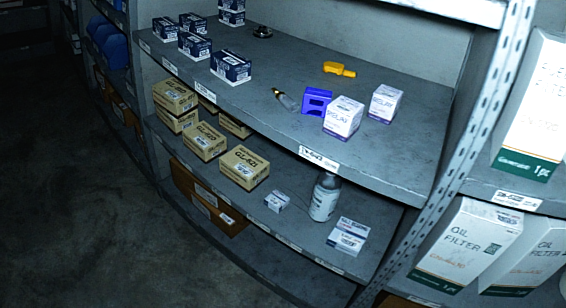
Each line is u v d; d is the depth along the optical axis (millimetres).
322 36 898
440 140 454
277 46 837
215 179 646
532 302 235
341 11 852
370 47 813
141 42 712
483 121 270
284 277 608
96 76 1310
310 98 502
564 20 509
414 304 386
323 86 633
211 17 1011
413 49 743
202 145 695
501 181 270
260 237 760
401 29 757
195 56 648
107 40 1121
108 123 1225
